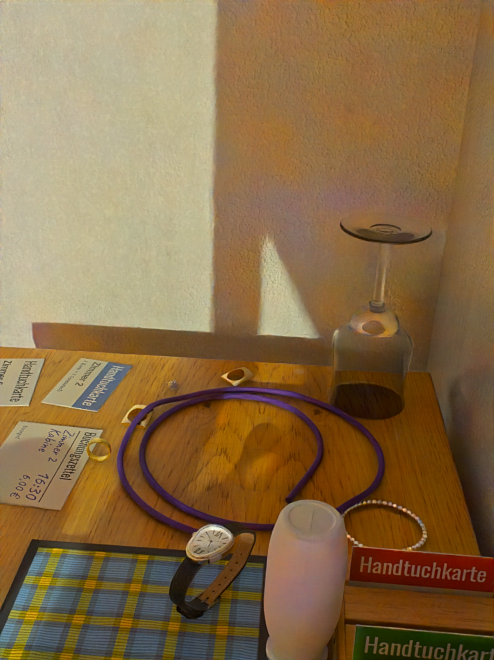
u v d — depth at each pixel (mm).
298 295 897
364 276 882
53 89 814
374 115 804
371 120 807
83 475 626
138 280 902
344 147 820
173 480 624
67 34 789
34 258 898
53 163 848
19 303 925
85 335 938
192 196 854
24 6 780
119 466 629
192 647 477
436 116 801
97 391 736
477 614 464
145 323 925
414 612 464
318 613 431
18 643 475
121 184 853
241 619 497
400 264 873
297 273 885
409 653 424
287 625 437
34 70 807
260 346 929
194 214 863
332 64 785
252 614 501
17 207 873
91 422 692
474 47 770
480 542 643
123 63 798
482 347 674
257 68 792
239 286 897
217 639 483
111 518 582
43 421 691
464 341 742
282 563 423
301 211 854
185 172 843
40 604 503
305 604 427
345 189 840
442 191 834
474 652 420
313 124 812
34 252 895
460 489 626
